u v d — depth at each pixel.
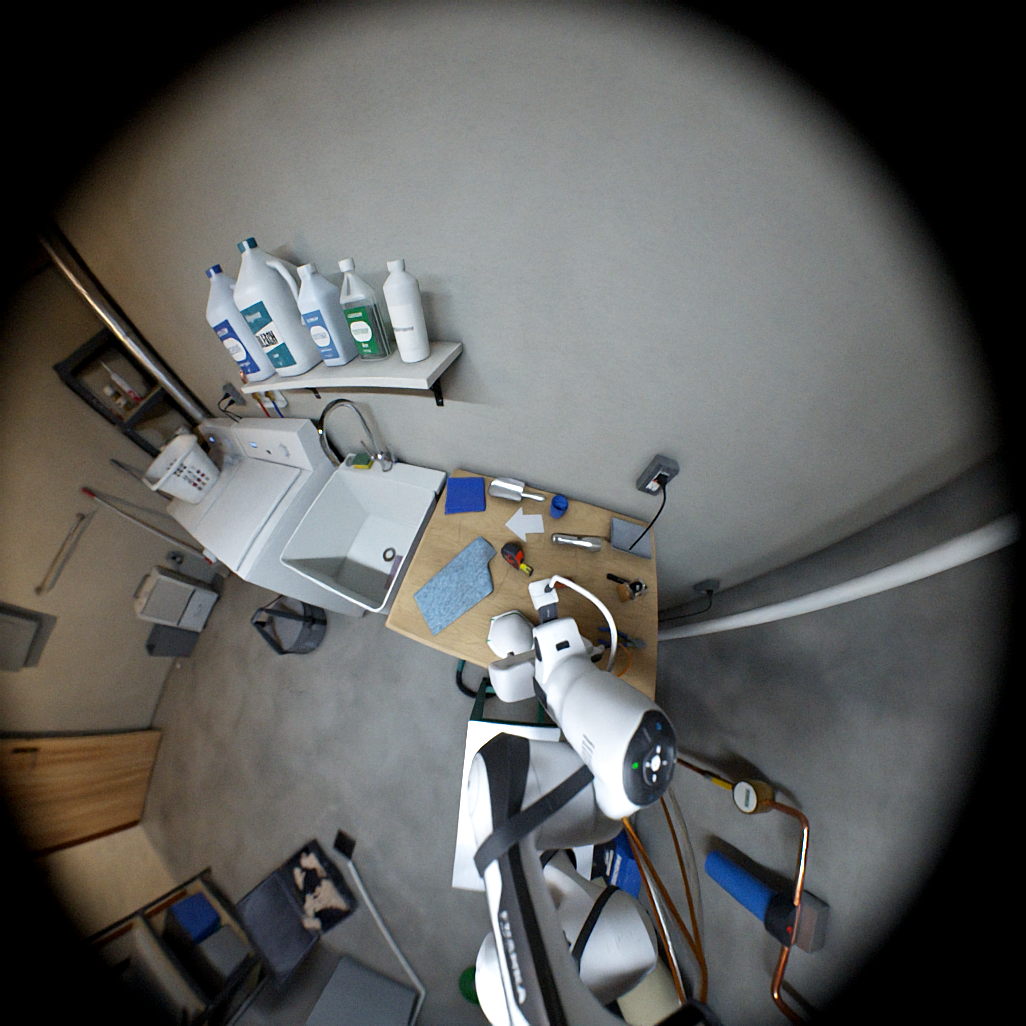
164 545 1.074
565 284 0.290
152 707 0.933
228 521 0.699
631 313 0.289
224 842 0.669
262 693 1.177
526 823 0.116
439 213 0.231
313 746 1.067
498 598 0.606
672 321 0.268
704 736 0.726
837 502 0.302
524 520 0.712
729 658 0.744
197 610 1.255
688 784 0.690
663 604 1.271
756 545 0.575
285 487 0.762
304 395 0.695
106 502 0.614
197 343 0.496
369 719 1.168
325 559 0.939
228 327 0.309
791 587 0.528
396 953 0.521
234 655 1.272
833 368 0.156
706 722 0.747
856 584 0.204
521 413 0.559
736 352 0.249
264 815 0.822
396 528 1.136
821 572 0.418
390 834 0.879
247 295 0.247
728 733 0.617
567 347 0.384
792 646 0.475
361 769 1.036
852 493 0.260
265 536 0.684
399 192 0.203
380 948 0.536
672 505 0.620
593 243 0.223
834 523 0.343
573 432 0.554
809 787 0.256
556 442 0.601
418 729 1.155
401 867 0.794
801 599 0.333
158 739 0.848
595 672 0.206
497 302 0.349
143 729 0.820
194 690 1.107
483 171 0.172
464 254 0.285
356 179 0.180
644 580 0.618
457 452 0.766
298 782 0.956
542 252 0.257
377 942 0.553
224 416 0.956
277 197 0.180
